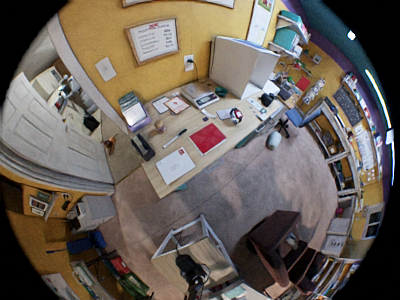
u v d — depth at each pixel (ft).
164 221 3.523
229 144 1.495
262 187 3.966
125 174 4.224
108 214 2.940
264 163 4.382
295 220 1.829
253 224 3.376
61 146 1.586
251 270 2.375
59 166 1.307
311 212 3.098
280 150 4.633
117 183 4.036
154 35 0.796
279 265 0.935
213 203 3.808
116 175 4.191
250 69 1.215
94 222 2.261
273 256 1.291
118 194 3.854
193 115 1.702
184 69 1.728
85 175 2.406
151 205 3.756
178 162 1.384
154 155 1.438
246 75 1.366
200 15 0.697
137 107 1.408
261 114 1.749
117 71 0.988
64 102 3.057
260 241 2.111
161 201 3.833
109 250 2.619
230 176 4.202
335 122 2.413
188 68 1.742
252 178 4.139
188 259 1.374
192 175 1.335
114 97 1.310
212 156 1.428
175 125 1.627
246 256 2.777
